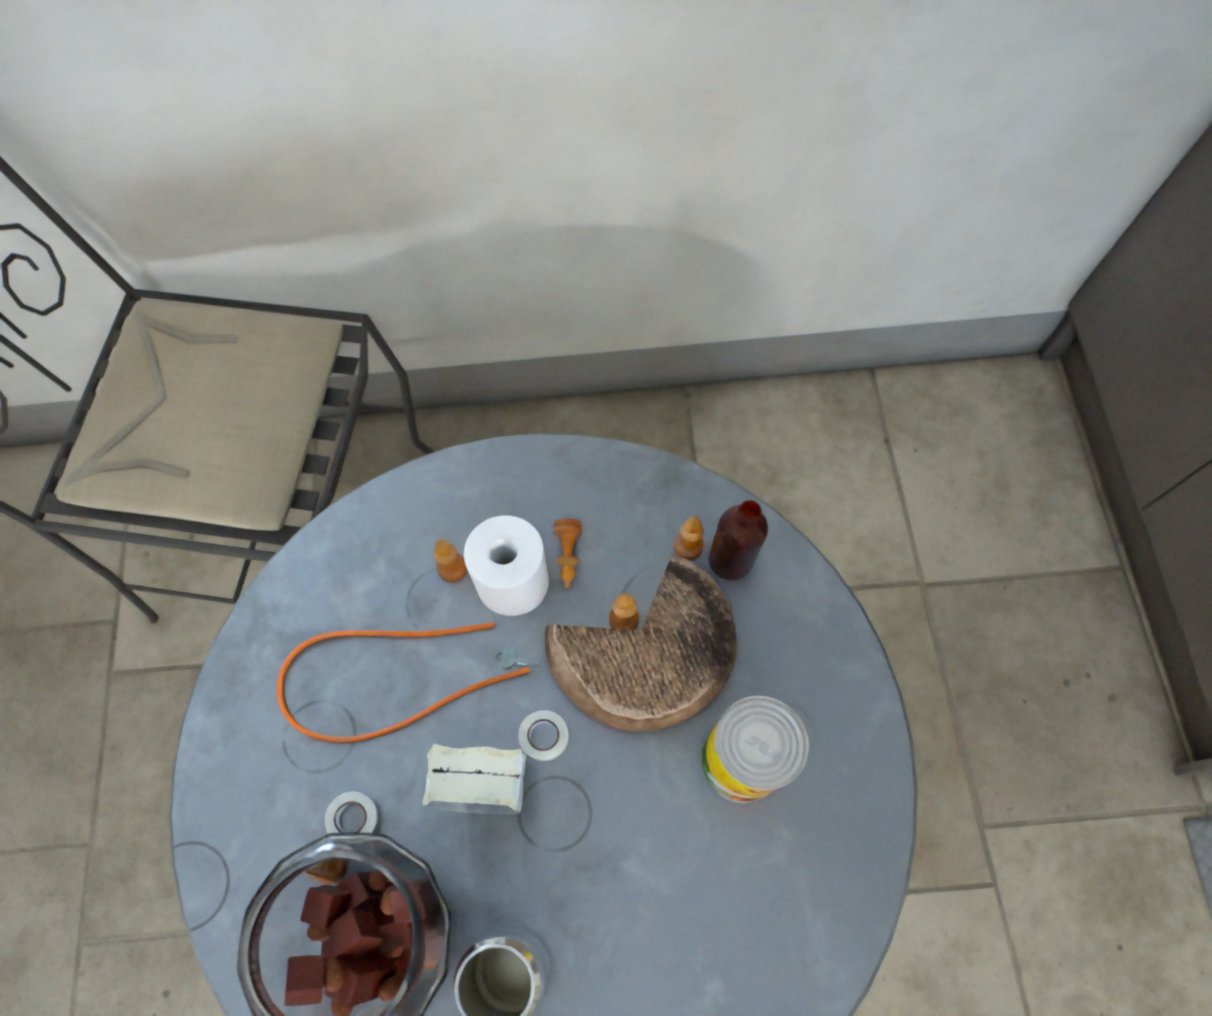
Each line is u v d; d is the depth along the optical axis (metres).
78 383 1.554
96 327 1.415
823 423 1.680
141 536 1.126
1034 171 1.263
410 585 0.779
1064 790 1.423
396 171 1.166
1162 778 1.424
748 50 1.038
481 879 0.688
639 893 0.681
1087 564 1.560
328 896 0.591
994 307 1.571
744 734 0.622
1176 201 1.279
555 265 1.367
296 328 1.201
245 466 1.125
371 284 1.373
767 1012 0.648
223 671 0.757
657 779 0.711
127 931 1.396
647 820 0.700
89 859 1.441
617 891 0.682
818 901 0.674
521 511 0.801
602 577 0.776
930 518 1.602
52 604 1.602
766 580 0.769
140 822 1.456
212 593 1.598
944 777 1.437
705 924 0.671
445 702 0.735
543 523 0.796
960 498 1.614
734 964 0.660
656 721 0.697
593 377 1.677
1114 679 1.485
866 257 1.411
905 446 1.657
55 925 1.403
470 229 1.278
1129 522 1.545
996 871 1.383
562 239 1.314
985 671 1.498
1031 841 1.397
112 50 0.972
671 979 0.658
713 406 1.702
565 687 0.714
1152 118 1.188
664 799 0.705
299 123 1.082
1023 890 1.372
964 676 1.496
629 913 0.676
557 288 1.420
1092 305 1.501
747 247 1.365
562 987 0.659
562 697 0.738
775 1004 0.650
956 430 1.665
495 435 1.696
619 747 0.721
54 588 1.613
